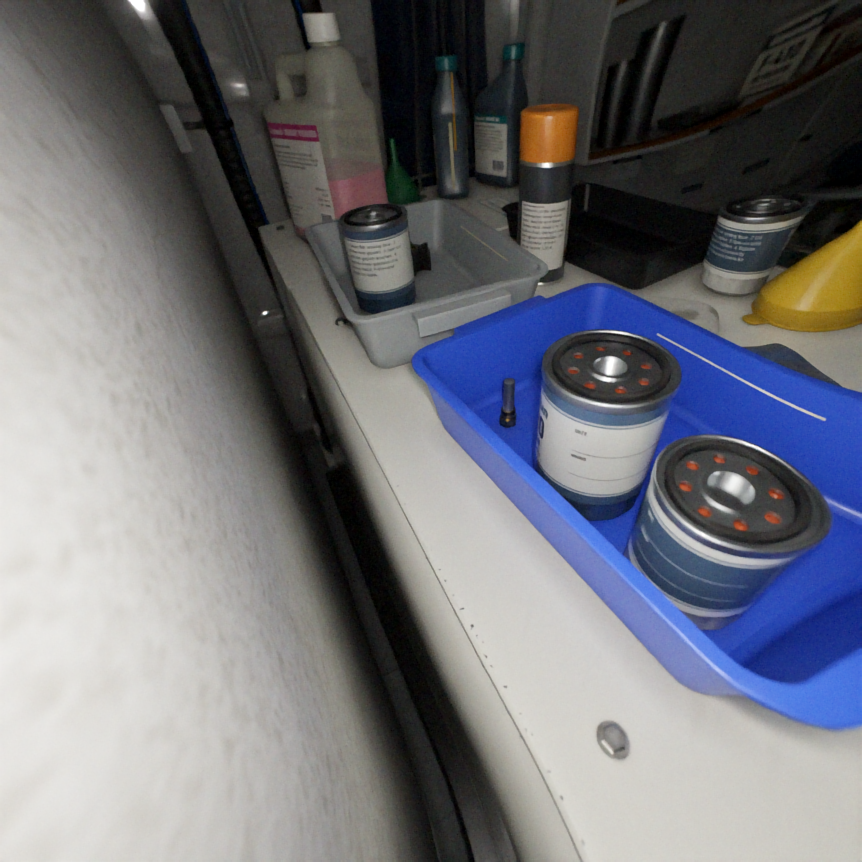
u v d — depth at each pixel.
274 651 0.219
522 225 0.567
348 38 1.250
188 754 0.108
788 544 0.197
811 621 0.253
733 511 0.212
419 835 0.638
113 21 1.081
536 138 0.491
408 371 0.486
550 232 0.555
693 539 0.208
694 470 0.234
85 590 0.090
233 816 0.123
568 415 0.263
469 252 0.626
